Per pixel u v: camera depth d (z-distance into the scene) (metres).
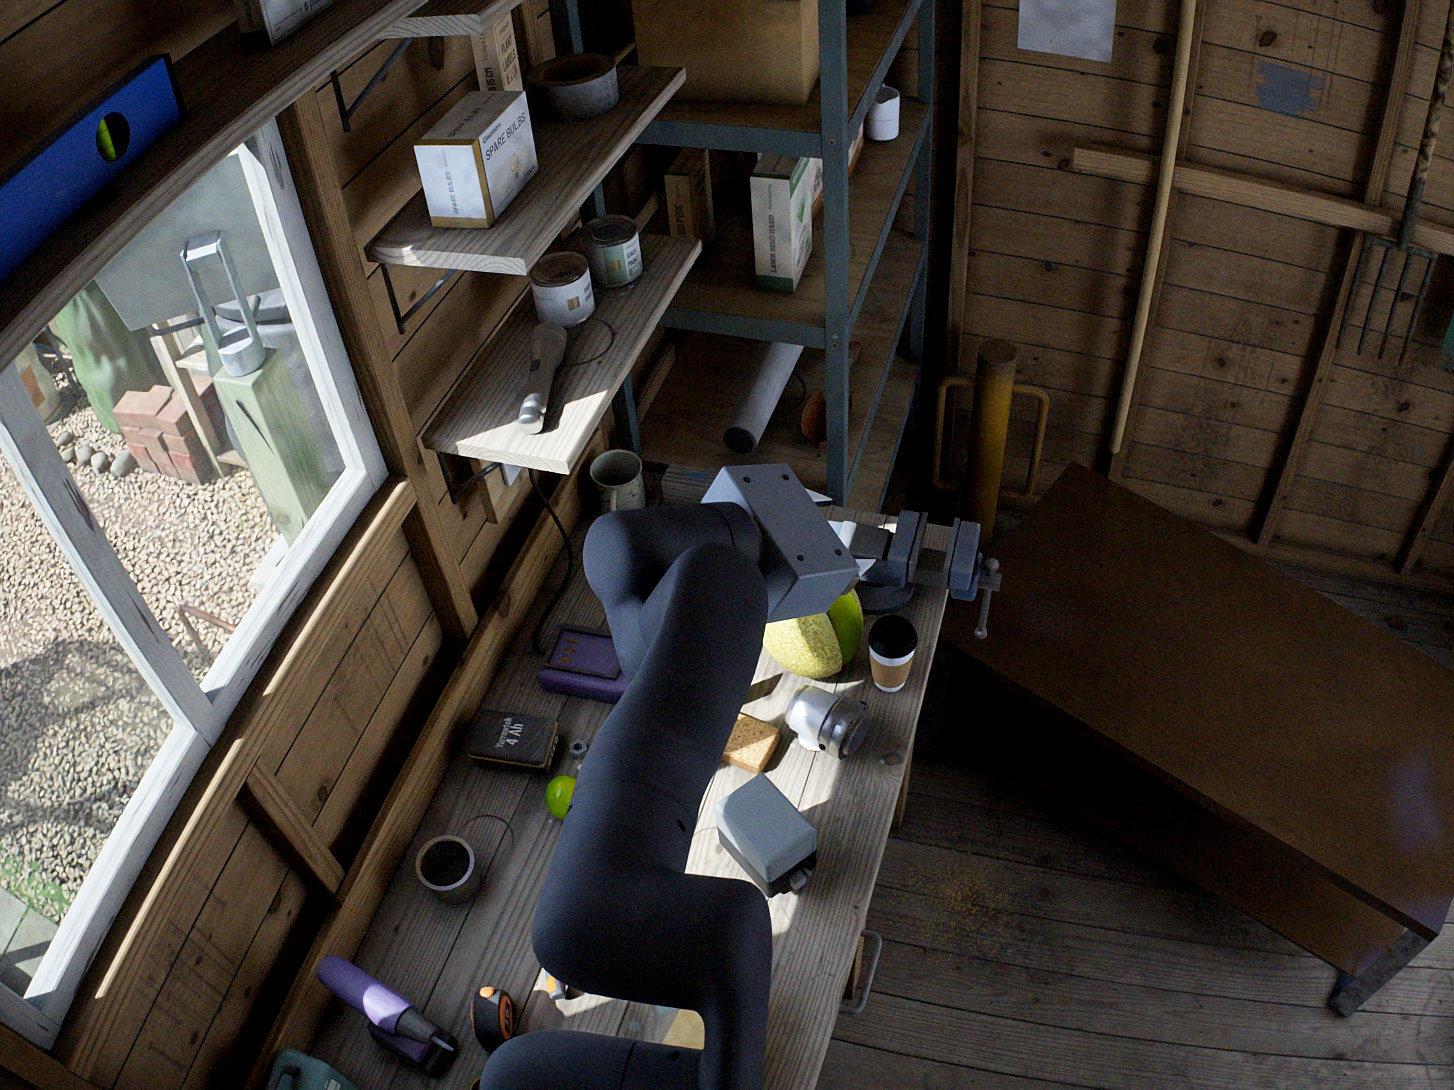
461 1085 1.140
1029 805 2.314
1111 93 2.056
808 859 1.247
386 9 0.759
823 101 1.345
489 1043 1.146
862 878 1.311
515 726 1.436
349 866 1.346
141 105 0.605
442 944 1.271
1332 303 2.185
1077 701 1.971
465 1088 1.120
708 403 2.036
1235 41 1.868
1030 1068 1.897
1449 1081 1.687
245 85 0.677
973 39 2.034
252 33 0.720
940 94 2.194
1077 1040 1.925
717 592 0.759
